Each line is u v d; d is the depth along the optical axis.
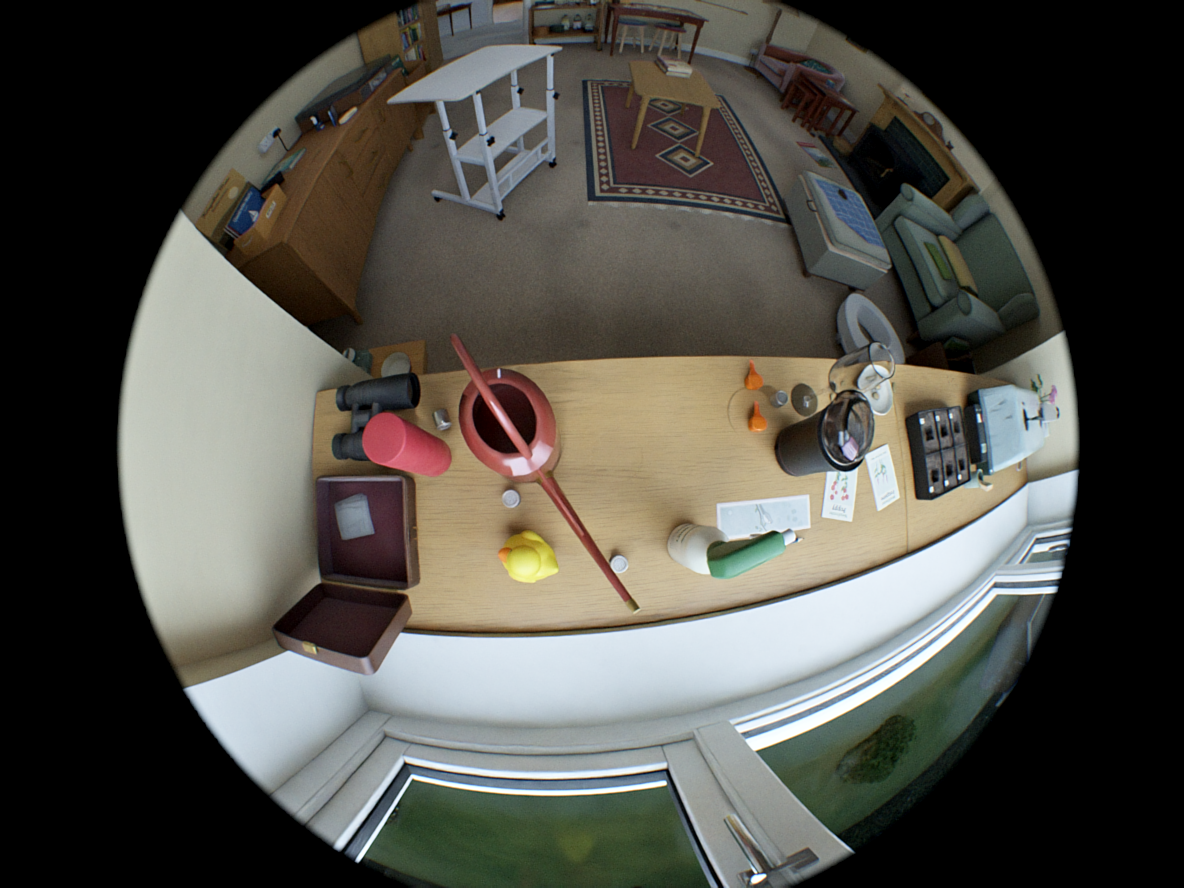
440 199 1.495
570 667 0.501
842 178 1.744
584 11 1.423
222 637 0.216
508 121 1.173
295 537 0.465
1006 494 0.626
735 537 0.562
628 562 0.549
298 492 0.492
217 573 0.252
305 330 0.510
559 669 0.499
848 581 0.542
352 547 0.519
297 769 0.183
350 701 0.415
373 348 1.279
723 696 0.503
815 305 1.519
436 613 0.519
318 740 0.278
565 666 0.501
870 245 1.200
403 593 0.475
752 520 0.568
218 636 0.208
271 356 0.417
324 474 0.537
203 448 0.259
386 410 0.560
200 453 0.252
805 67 1.313
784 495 0.577
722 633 0.520
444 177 1.524
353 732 0.362
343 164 0.859
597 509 0.558
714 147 1.657
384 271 1.424
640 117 1.374
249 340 0.353
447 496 0.547
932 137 0.725
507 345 1.398
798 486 0.581
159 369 0.148
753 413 0.586
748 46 1.717
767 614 0.527
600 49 1.860
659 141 1.632
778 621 0.526
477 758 0.396
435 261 1.440
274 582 0.382
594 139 1.606
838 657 0.519
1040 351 0.477
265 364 0.402
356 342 1.368
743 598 0.549
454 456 0.557
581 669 0.501
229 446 0.319
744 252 1.533
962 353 1.300
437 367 1.371
